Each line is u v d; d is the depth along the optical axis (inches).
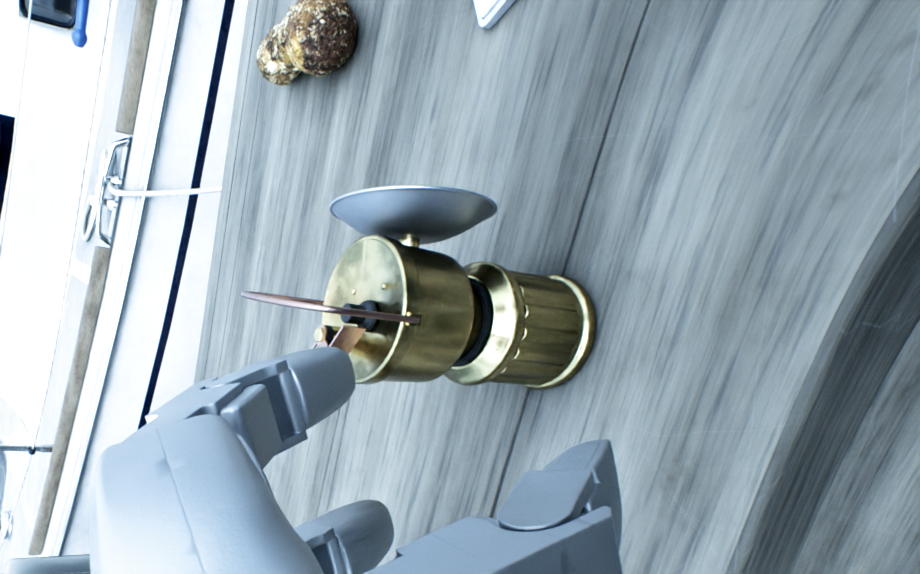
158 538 4.73
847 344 10.69
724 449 11.79
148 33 80.39
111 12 96.25
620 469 13.42
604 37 14.09
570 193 14.62
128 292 93.73
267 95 27.03
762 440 11.30
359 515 9.52
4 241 107.91
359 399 21.02
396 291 11.90
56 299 113.65
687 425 12.33
